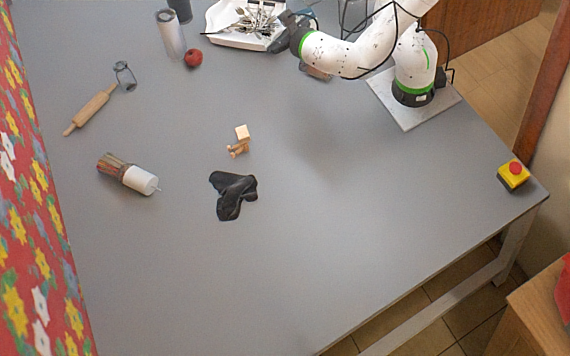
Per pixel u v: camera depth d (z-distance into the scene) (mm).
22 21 2323
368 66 1754
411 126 1953
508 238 2035
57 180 1837
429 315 2034
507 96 2952
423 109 2000
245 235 1709
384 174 1843
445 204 1771
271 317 1553
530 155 1954
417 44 1875
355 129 1960
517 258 2358
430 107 2006
